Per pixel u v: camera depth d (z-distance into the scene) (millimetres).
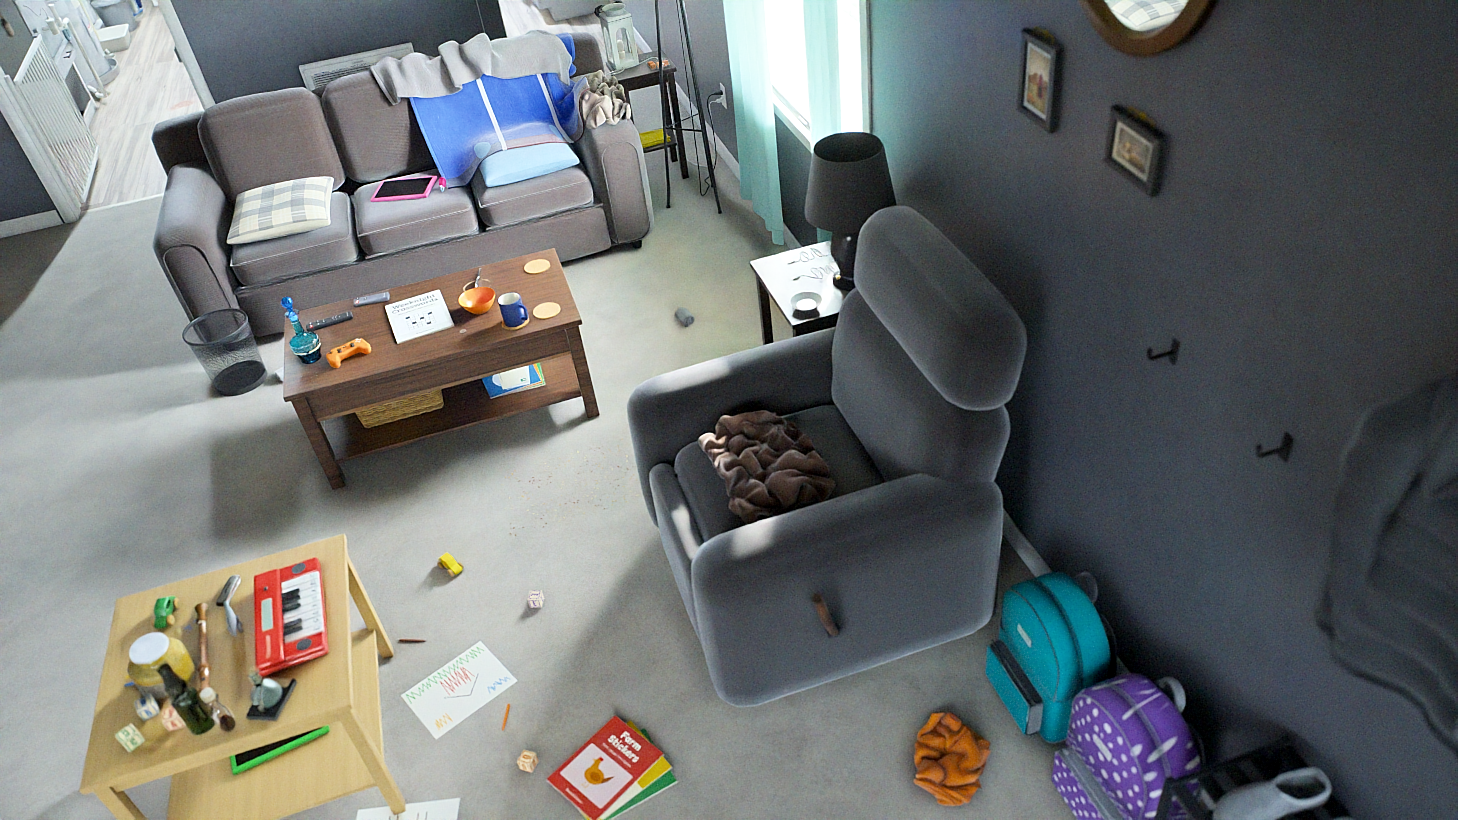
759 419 3124
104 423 4451
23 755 3179
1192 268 2149
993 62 2688
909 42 3128
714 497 3002
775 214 4665
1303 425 1964
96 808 3009
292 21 5741
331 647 2712
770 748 2919
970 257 3128
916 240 2821
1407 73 1553
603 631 3300
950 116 3002
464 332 3846
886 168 3312
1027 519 3250
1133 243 2320
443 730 3080
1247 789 2117
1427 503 1527
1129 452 2574
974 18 2721
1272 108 1823
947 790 2736
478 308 3883
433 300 4029
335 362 3741
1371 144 1648
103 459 4260
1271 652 2250
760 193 4880
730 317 4558
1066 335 2711
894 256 2856
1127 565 2735
